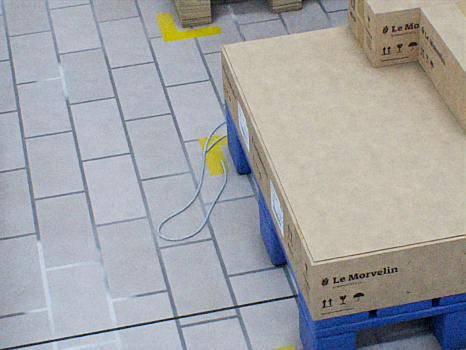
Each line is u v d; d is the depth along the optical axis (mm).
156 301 2717
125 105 3328
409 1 2827
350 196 2499
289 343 2595
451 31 2716
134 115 3288
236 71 2887
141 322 2667
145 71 3456
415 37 2848
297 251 2458
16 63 3524
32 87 3421
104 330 2653
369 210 2462
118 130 3237
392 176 2544
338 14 3649
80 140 3211
